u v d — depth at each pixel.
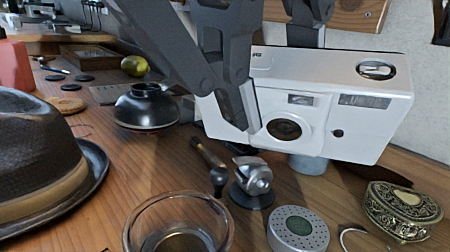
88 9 1.488
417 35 0.345
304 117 0.135
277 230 0.276
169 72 0.109
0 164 0.266
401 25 0.356
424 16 0.335
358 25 0.381
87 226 0.291
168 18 0.079
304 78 0.125
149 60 0.977
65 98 0.594
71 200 0.322
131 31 0.090
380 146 0.139
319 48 0.140
